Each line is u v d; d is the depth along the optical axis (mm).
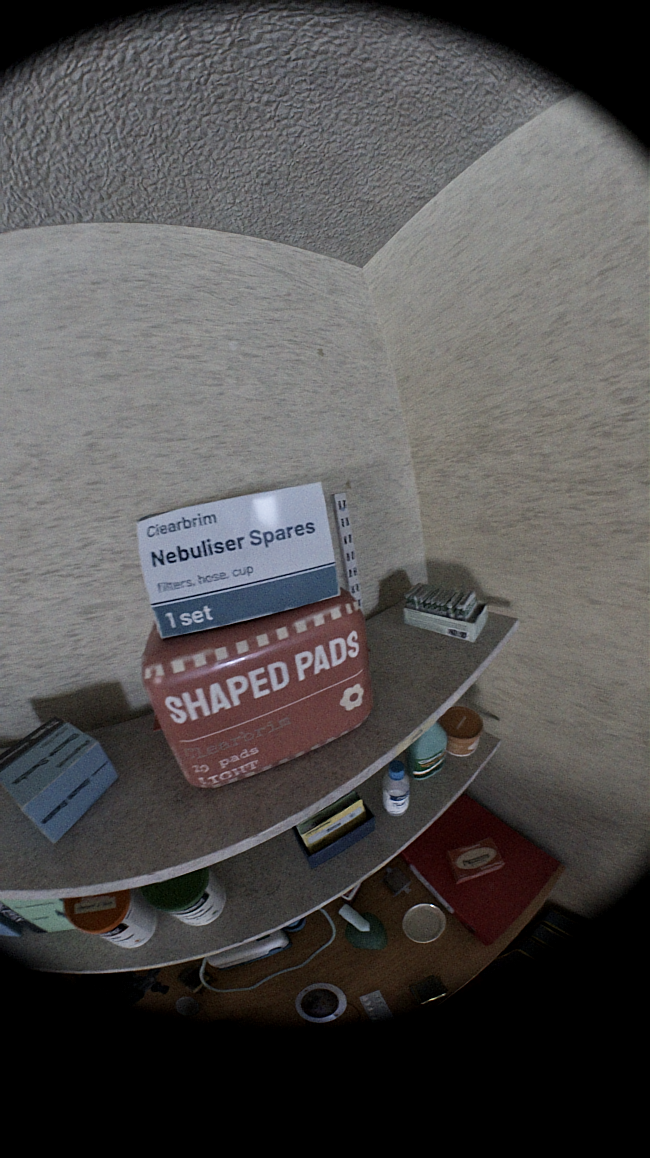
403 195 314
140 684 319
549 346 265
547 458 311
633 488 206
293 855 259
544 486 323
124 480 322
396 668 326
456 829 368
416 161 238
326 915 249
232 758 190
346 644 223
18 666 251
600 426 233
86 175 196
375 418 512
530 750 338
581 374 237
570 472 283
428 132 179
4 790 153
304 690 212
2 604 250
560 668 308
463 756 358
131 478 326
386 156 237
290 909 173
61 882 80
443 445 478
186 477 357
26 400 266
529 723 350
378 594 505
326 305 470
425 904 226
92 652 296
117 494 318
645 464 187
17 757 161
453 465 467
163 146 193
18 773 143
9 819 121
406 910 231
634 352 165
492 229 259
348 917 230
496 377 353
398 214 361
